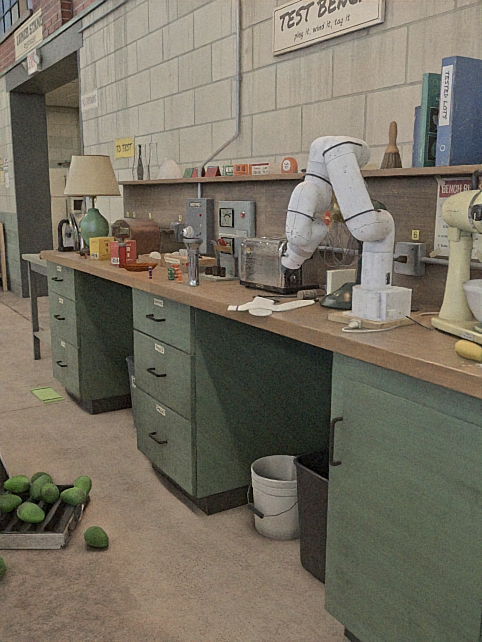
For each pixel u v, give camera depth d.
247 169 2.822
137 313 2.718
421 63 2.207
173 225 3.402
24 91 7.277
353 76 2.497
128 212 4.033
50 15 5.695
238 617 1.897
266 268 2.240
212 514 2.508
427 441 1.375
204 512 2.520
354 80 2.495
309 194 1.696
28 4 7.185
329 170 1.597
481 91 1.818
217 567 2.151
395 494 1.476
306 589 2.033
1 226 8.118
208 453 2.437
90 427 3.441
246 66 3.125
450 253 1.597
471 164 1.848
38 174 7.584
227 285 2.413
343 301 1.905
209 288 2.333
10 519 2.440
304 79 2.756
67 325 3.636
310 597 1.993
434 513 1.379
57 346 3.864
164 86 3.910
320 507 2.005
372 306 1.656
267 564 2.170
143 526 2.415
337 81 2.579
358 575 1.622
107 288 3.547
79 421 3.532
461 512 1.315
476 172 1.515
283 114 2.908
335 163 1.578
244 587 2.042
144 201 3.803
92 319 3.532
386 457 1.490
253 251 2.291
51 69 5.993
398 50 2.289
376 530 1.546
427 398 1.366
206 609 1.933
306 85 2.749
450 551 1.351
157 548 2.265
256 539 2.327
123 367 3.680
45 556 2.212
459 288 1.589
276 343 2.518
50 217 7.743
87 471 2.894
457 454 1.308
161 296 2.425
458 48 2.072
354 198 1.567
